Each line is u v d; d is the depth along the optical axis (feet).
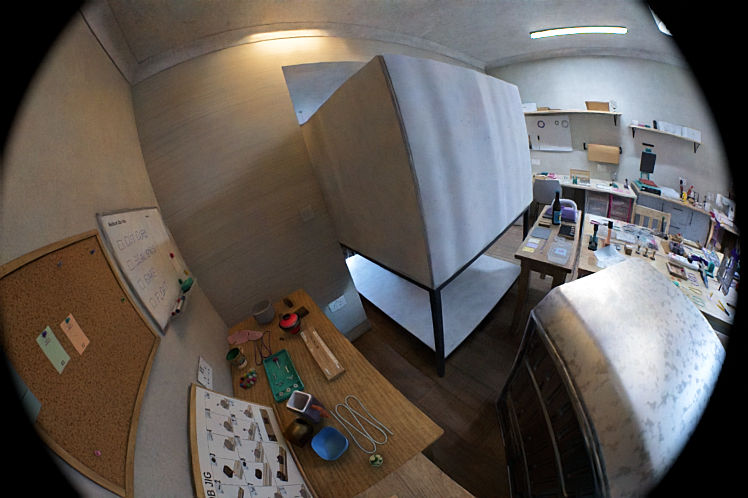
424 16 3.218
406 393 4.047
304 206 4.401
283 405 2.065
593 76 3.029
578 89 4.043
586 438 0.551
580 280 1.504
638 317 0.744
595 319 1.074
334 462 1.355
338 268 5.217
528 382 1.859
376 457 1.257
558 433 0.936
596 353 0.867
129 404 0.566
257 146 3.541
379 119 2.185
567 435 0.792
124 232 1.402
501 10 2.339
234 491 0.667
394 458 1.303
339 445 1.514
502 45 4.556
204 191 3.186
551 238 3.393
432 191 2.349
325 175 4.273
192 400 1.256
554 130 6.138
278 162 3.863
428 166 2.228
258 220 3.925
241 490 0.714
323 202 4.619
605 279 1.308
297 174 4.145
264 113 3.409
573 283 1.527
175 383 1.287
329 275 5.120
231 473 0.821
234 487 0.704
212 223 3.412
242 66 2.794
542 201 6.921
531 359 1.815
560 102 5.161
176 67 1.995
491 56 5.827
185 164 2.835
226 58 2.532
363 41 3.942
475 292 5.207
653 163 2.148
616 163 4.008
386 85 1.786
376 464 1.232
